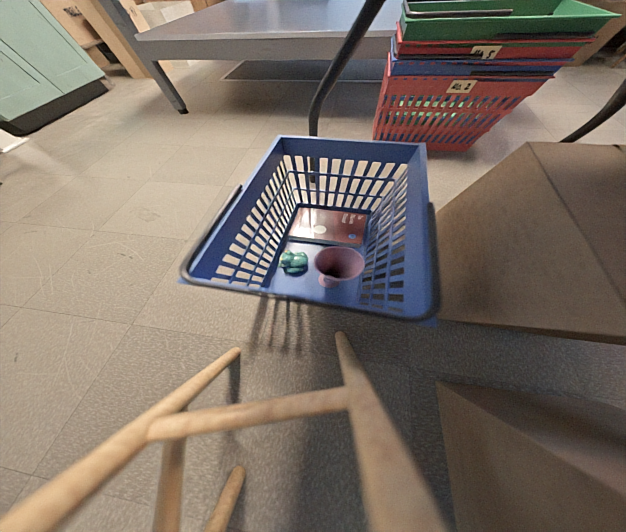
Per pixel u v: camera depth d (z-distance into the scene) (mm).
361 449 80
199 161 588
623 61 891
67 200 515
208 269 195
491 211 249
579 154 204
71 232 453
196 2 1026
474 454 199
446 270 312
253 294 149
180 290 365
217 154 605
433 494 220
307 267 377
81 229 457
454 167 529
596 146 212
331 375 285
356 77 902
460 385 266
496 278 220
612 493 112
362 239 408
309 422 257
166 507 126
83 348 317
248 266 387
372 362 291
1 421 270
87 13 782
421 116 483
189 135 674
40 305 359
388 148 275
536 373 277
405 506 54
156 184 537
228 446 248
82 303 358
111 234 446
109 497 228
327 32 484
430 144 556
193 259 177
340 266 283
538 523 142
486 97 421
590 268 144
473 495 194
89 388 287
